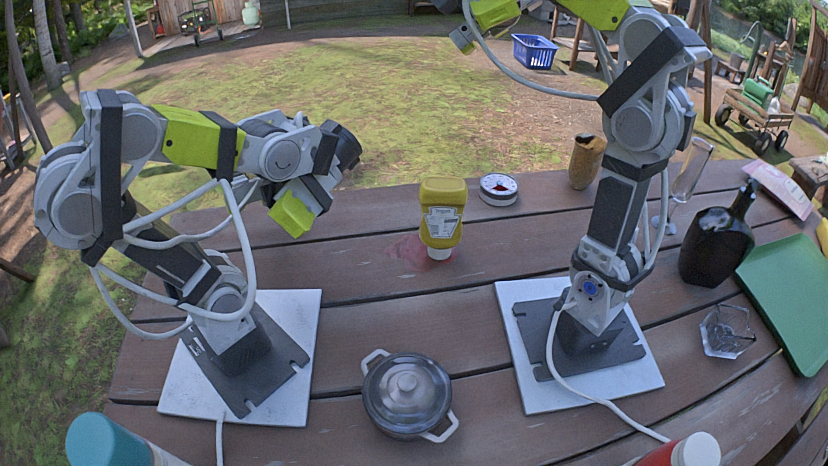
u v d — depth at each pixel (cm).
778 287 53.0
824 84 346.8
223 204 193.9
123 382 42.5
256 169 34.7
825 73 334.1
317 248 64.1
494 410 42.4
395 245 64.5
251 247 64.5
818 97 372.3
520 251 63.3
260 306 52.3
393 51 410.4
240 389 42.3
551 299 53.1
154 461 24.3
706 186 79.5
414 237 66.0
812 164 160.2
